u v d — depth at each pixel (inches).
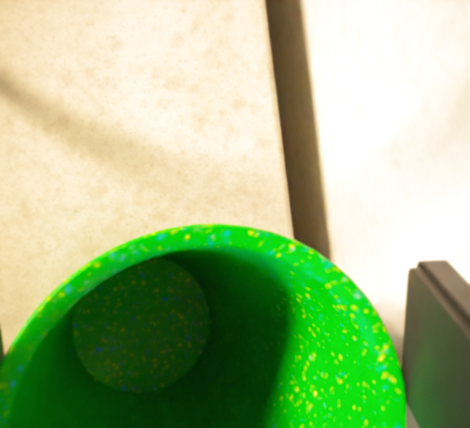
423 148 7.43
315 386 6.54
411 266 8.10
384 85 8.05
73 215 8.74
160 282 8.83
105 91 8.73
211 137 9.14
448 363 4.53
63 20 8.53
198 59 9.02
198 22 8.98
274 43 11.45
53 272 8.73
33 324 4.70
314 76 10.03
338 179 9.77
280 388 7.15
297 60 10.58
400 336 8.65
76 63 8.61
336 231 10.13
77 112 8.66
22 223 8.58
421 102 7.33
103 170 8.80
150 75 8.87
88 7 8.60
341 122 9.37
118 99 8.78
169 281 8.87
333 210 10.12
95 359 8.69
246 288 7.31
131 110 8.83
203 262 7.55
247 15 9.15
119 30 8.72
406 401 5.52
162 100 8.93
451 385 4.49
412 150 7.66
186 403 8.43
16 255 8.59
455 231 7.08
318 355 6.41
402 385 5.48
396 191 8.17
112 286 8.67
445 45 6.74
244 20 9.14
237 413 7.65
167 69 8.92
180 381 8.94
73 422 7.15
